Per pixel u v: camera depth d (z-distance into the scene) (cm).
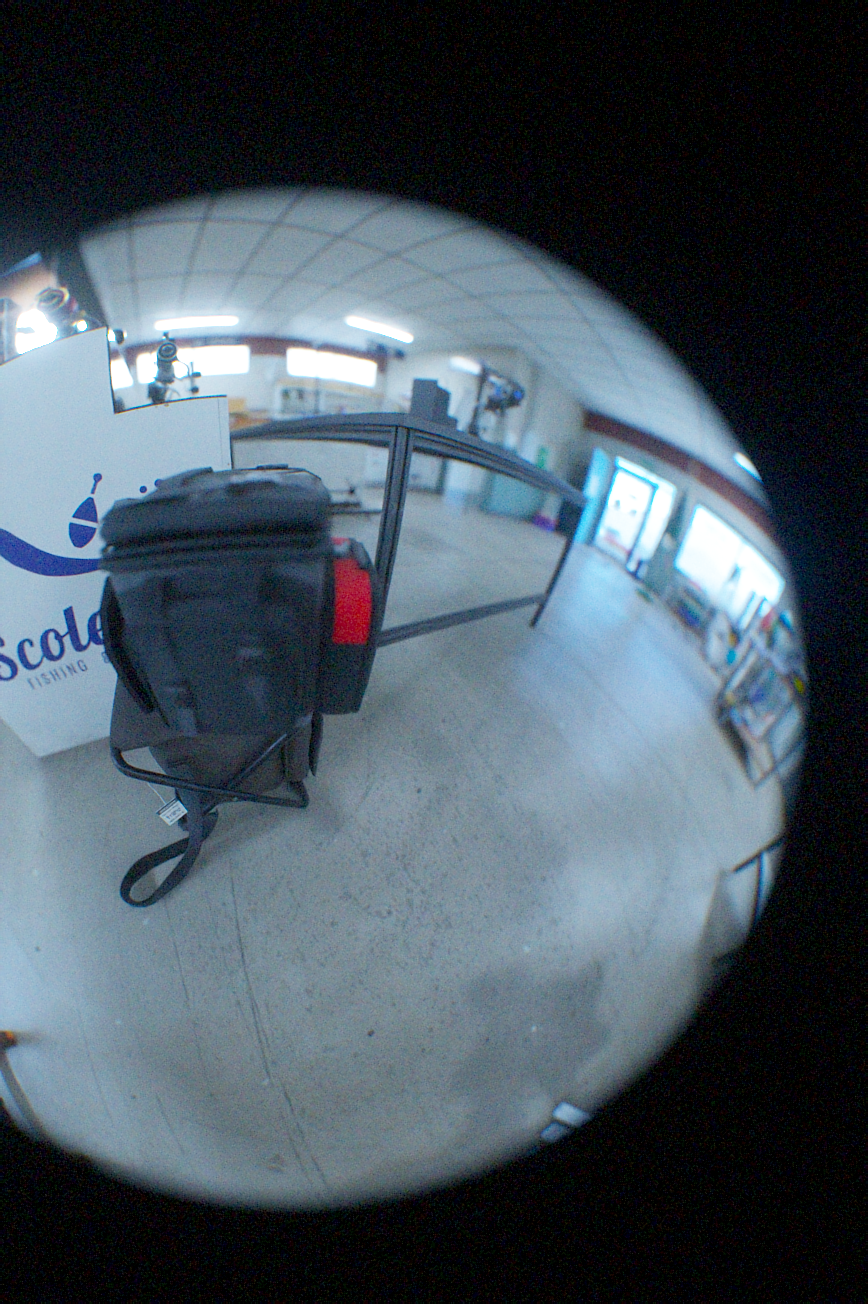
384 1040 32.3
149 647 25.9
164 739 41.1
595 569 270.4
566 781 70.2
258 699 30.0
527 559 222.5
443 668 105.1
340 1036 33.9
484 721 87.8
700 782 54.8
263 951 47.4
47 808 64.8
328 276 106.3
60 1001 30.9
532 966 37.2
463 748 81.0
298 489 20.2
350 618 29.0
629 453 202.7
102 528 20.4
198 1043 31.5
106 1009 33.1
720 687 101.6
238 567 22.6
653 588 286.6
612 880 45.2
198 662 26.8
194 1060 28.4
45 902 47.3
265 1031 34.9
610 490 294.4
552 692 97.4
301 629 28.2
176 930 49.0
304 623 27.9
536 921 44.8
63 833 60.8
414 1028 33.4
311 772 70.4
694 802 49.9
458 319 144.4
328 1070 28.2
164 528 20.9
